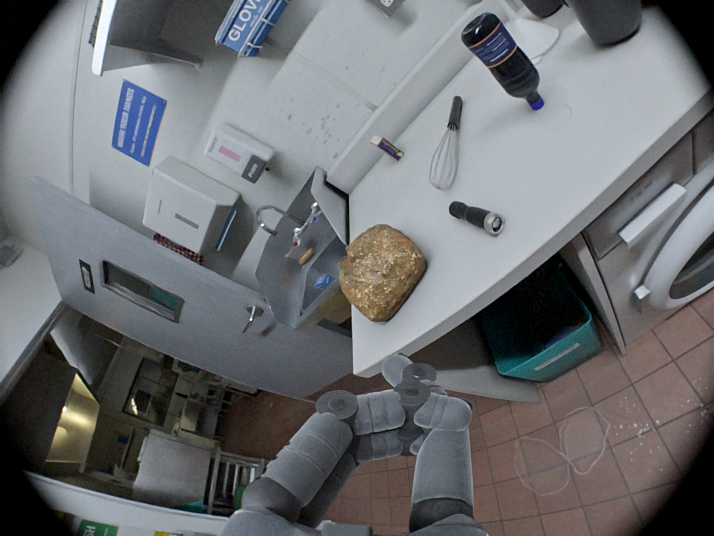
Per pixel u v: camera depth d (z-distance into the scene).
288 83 0.712
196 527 0.843
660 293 0.342
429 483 0.091
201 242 0.954
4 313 0.776
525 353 0.901
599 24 0.200
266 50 0.633
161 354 3.083
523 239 0.274
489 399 1.019
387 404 0.130
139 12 0.404
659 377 0.502
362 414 0.126
